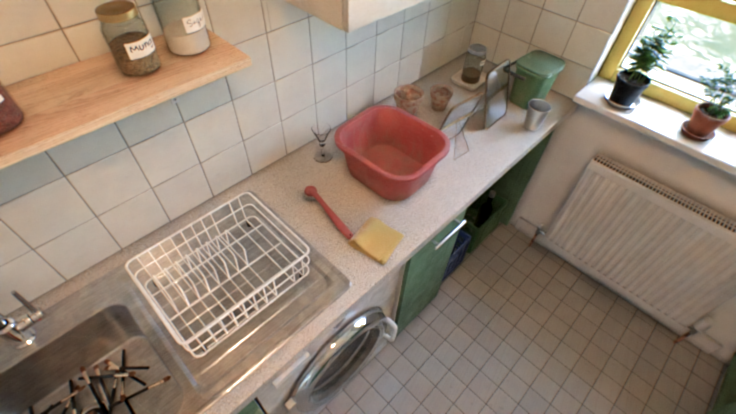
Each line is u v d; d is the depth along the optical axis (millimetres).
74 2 755
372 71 1526
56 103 717
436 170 1414
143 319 1014
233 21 1006
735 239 1478
